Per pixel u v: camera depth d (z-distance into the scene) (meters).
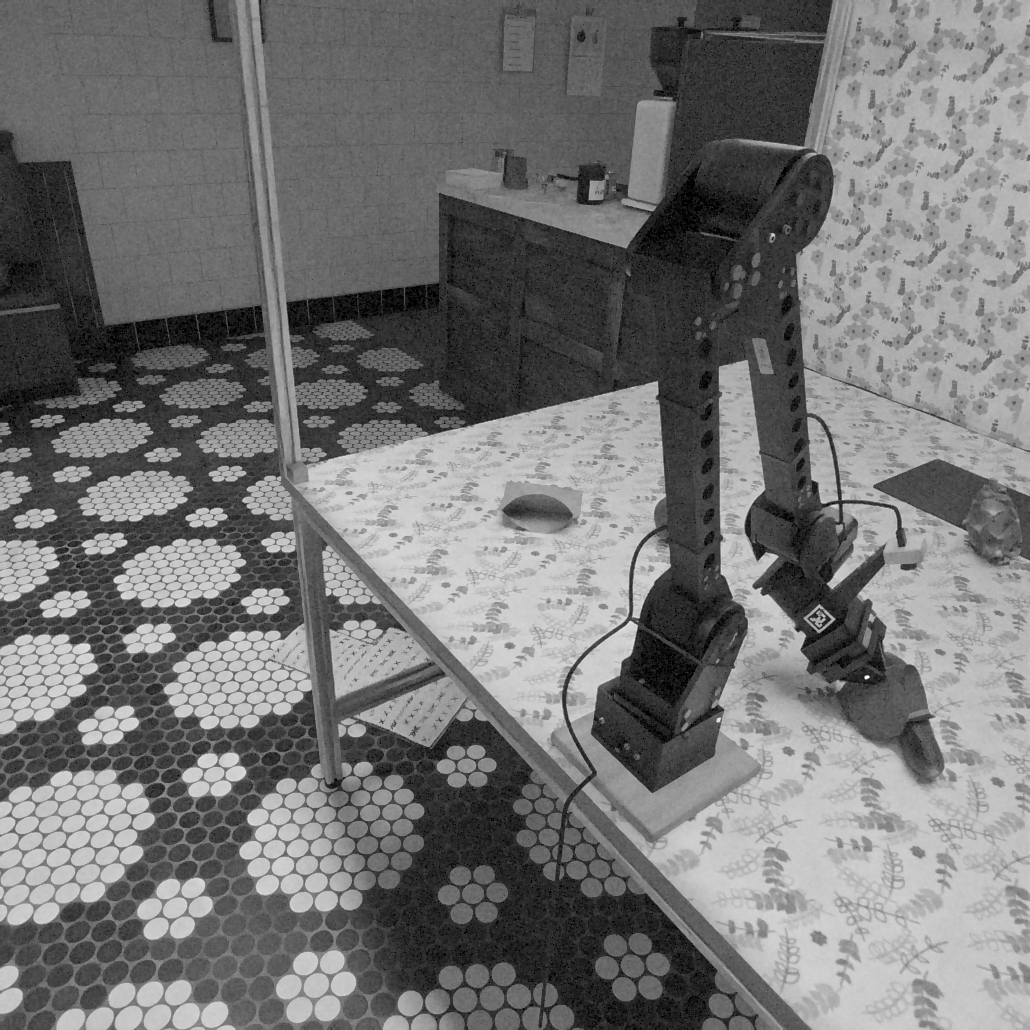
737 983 0.690
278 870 1.548
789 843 0.757
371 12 3.983
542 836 1.644
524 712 0.894
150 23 3.477
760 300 0.615
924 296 1.673
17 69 3.281
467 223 3.244
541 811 1.698
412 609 1.048
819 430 1.623
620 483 1.383
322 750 1.669
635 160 2.870
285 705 1.935
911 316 1.708
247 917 1.461
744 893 0.710
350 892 1.515
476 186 3.185
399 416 3.470
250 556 2.484
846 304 1.823
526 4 4.428
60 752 1.775
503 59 4.466
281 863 1.561
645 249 0.546
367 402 3.590
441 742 1.855
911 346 1.724
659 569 1.156
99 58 3.427
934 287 1.651
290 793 1.709
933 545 1.248
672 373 0.584
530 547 1.192
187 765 1.761
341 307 4.579
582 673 0.955
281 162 4.051
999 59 1.443
